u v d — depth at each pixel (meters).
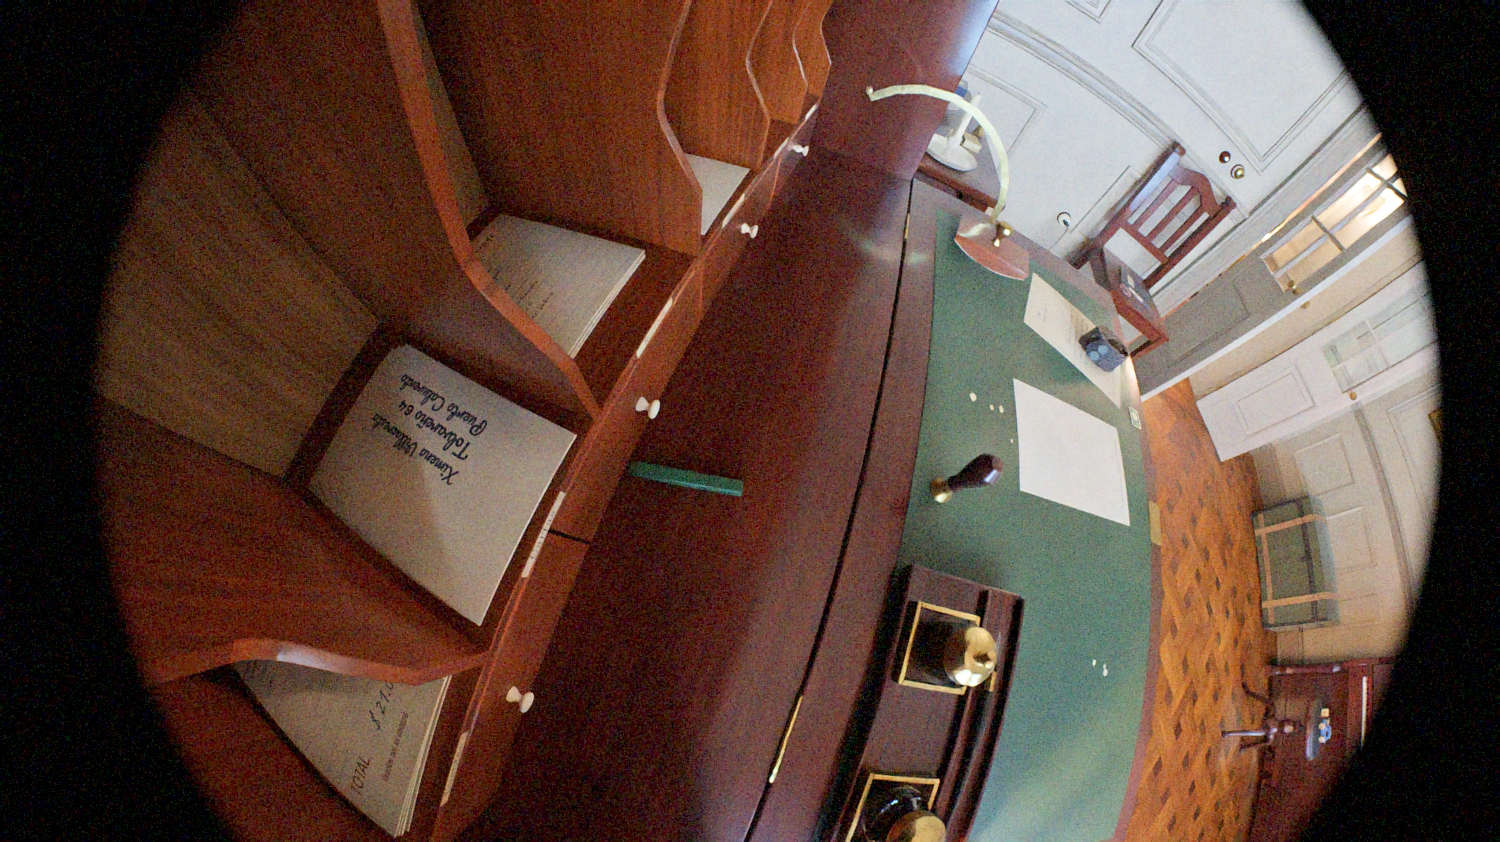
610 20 0.121
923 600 0.255
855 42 0.375
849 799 0.187
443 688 0.125
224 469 0.086
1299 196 0.573
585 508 0.222
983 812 0.198
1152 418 1.560
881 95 0.427
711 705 0.221
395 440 0.167
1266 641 1.082
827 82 0.440
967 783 0.196
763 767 0.207
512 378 0.186
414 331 0.182
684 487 0.283
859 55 0.390
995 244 0.458
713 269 0.313
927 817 0.150
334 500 0.143
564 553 0.207
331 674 0.103
